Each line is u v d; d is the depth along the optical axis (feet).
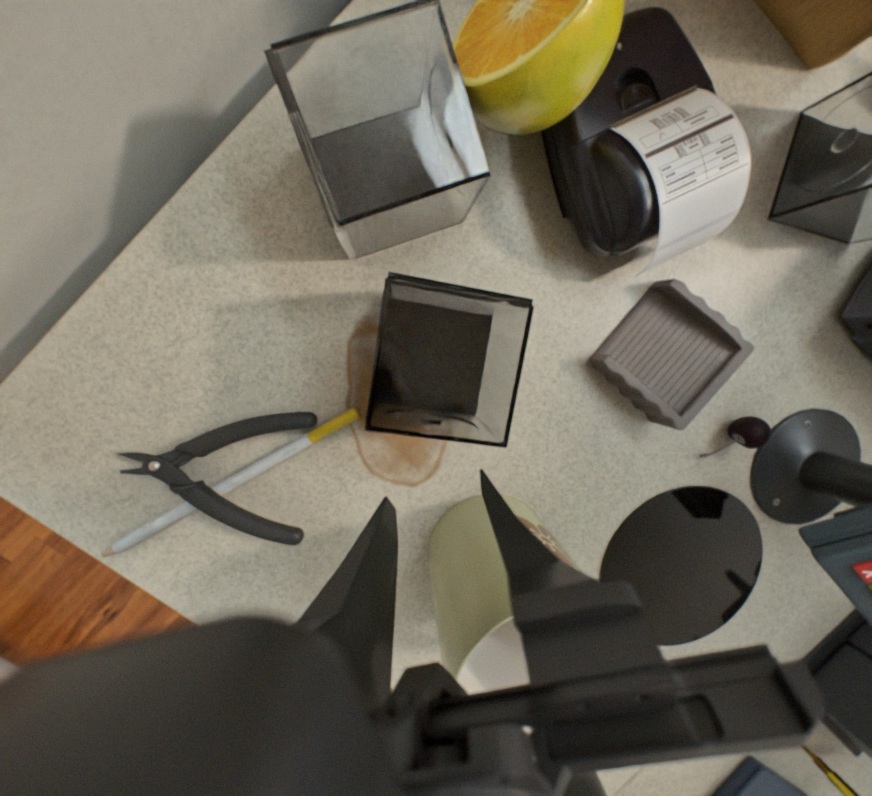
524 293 0.875
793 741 0.257
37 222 0.692
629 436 0.972
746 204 0.908
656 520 1.013
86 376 0.786
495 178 0.824
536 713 0.273
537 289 0.877
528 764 0.235
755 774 1.175
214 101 0.796
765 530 1.078
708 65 0.842
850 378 1.029
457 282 0.851
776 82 0.868
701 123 0.676
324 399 0.856
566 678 0.265
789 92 0.876
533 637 0.292
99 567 3.232
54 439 0.798
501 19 0.573
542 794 0.260
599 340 0.918
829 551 0.771
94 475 0.820
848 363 1.020
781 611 1.136
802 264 0.953
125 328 0.780
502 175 0.825
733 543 1.058
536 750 0.289
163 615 3.375
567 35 0.492
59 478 0.812
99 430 0.806
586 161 0.717
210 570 0.889
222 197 0.763
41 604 3.221
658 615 1.066
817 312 0.982
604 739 0.290
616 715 0.298
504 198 0.834
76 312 0.764
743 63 0.851
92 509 0.831
